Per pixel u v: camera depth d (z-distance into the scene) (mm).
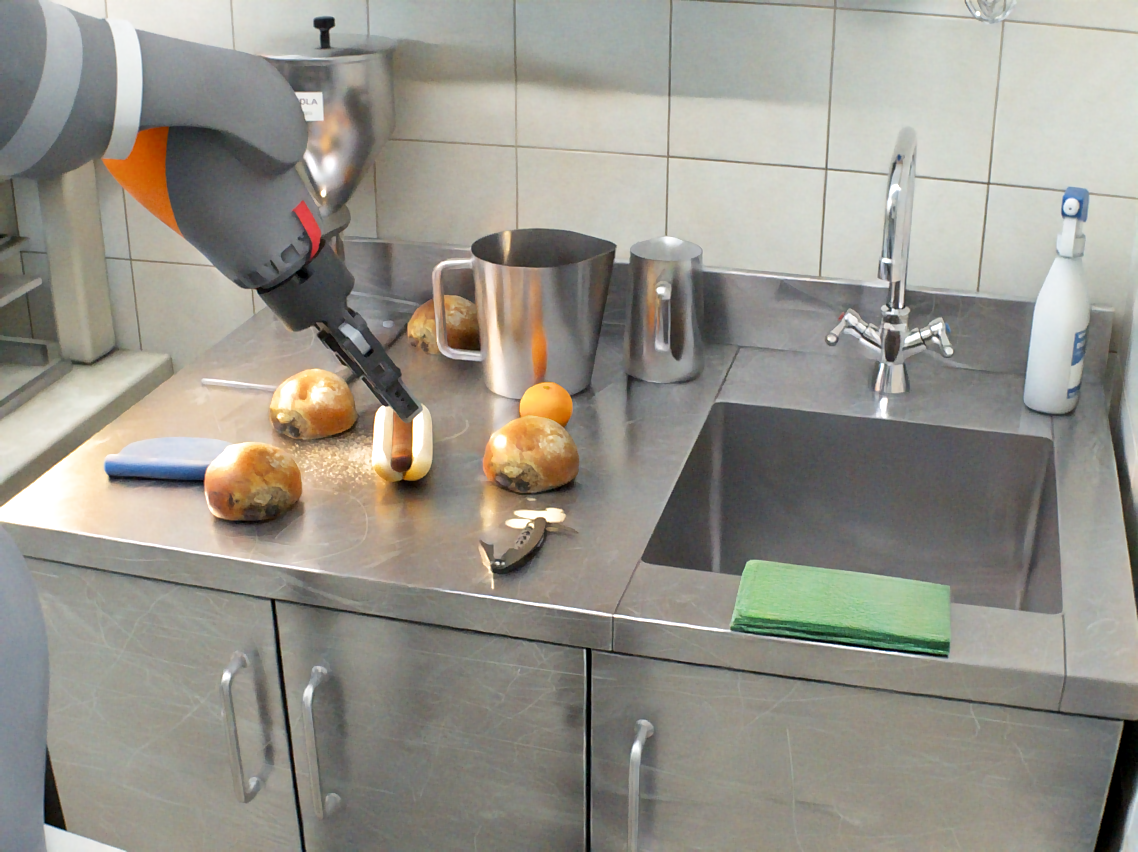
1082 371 1721
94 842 1133
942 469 1701
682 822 1387
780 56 1765
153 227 2090
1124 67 1661
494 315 1696
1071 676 1211
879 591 1302
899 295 1719
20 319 2221
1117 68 1664
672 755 1357
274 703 1459
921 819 1317
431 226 1977
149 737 1529
